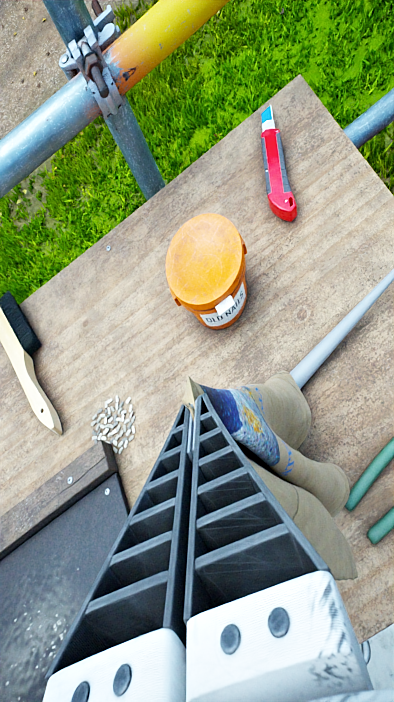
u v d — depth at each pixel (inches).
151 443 23.02
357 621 17.81
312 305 22.35
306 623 3.03
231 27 216.85
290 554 3.79
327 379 20.99
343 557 13.73
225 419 7.38
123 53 21.47
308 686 3.00
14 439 26.01
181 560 4.15
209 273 20.45
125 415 24.03
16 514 23.01
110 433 23.92
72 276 28.36
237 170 26.50
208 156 27.58
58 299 28.17
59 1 20.46
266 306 23.18
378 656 44.07
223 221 20.95
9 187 23.14
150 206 27.95
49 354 27.07
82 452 24.23
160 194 27.97
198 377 23.25
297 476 10.96
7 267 216.02
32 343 26.82
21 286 210.14
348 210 23.28
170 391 23.56
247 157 26.54
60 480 22.74
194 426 5.75
